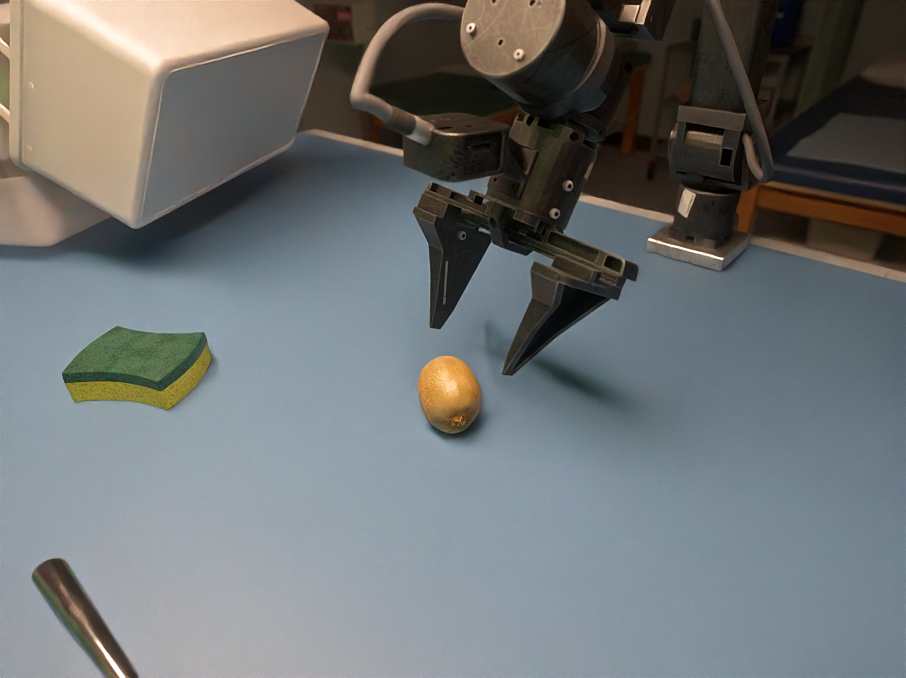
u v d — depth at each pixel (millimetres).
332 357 520
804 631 309
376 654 302
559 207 380
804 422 442
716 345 527
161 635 312
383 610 322
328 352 527
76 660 302
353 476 404
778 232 2493
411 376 496
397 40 3267
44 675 296
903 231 1837
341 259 682
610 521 369
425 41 3425
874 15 3124
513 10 313
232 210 814
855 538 356
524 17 309
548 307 366
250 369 507
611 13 346
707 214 638
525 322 380
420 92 2878
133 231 759
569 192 379
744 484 393
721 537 358
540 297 368
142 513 380
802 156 1946
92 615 316
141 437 439
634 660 298
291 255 693
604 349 524
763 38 541
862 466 404
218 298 611
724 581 334
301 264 673
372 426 445
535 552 351
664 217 779
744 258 669
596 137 389
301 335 551
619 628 312
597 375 493
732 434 432
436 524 369
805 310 574
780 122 3593
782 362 505
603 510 376
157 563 349
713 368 499
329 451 424
